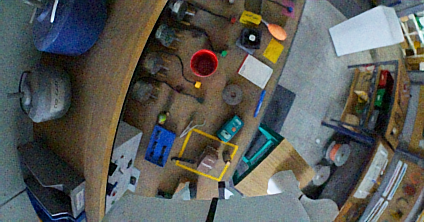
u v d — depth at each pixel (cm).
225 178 69.9
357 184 74.9
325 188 153.6
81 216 19.2
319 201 40.8
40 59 16.6
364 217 75.2
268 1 58.7
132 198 12.9
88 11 11.7
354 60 143.2
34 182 14.8
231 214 11.3
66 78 15.8
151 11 16.3
